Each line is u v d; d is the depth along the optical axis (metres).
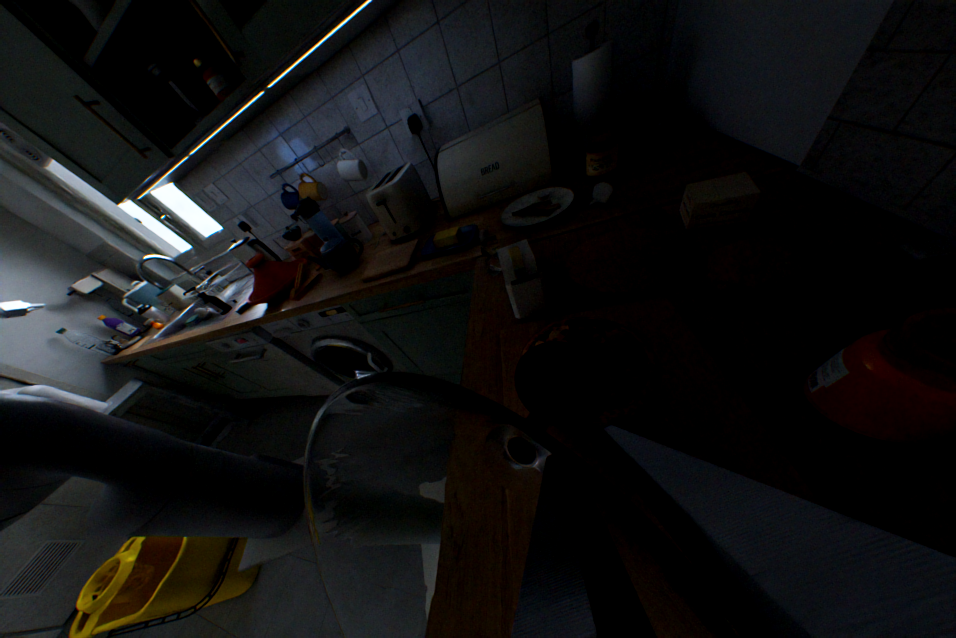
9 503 0.188
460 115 0.891
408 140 0.971
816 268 0.312
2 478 0.180
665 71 0.748
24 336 1.521
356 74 0.841
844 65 0.350
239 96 0.708
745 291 0.302
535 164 0.724
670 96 0.750
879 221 0.318
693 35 0.619
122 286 1.786
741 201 0.376
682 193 0.499
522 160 0.729
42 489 0.201
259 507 0.323
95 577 1.039
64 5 0.685
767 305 0.306
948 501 0.178
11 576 1.385
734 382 0.270
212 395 2.220
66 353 1.643
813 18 0.376
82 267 1.751
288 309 0.957
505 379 0.359
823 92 0.379
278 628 1.056
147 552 1.197
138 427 0.265
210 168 1.158
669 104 0.761
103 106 0.755
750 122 0.506
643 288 0.377
